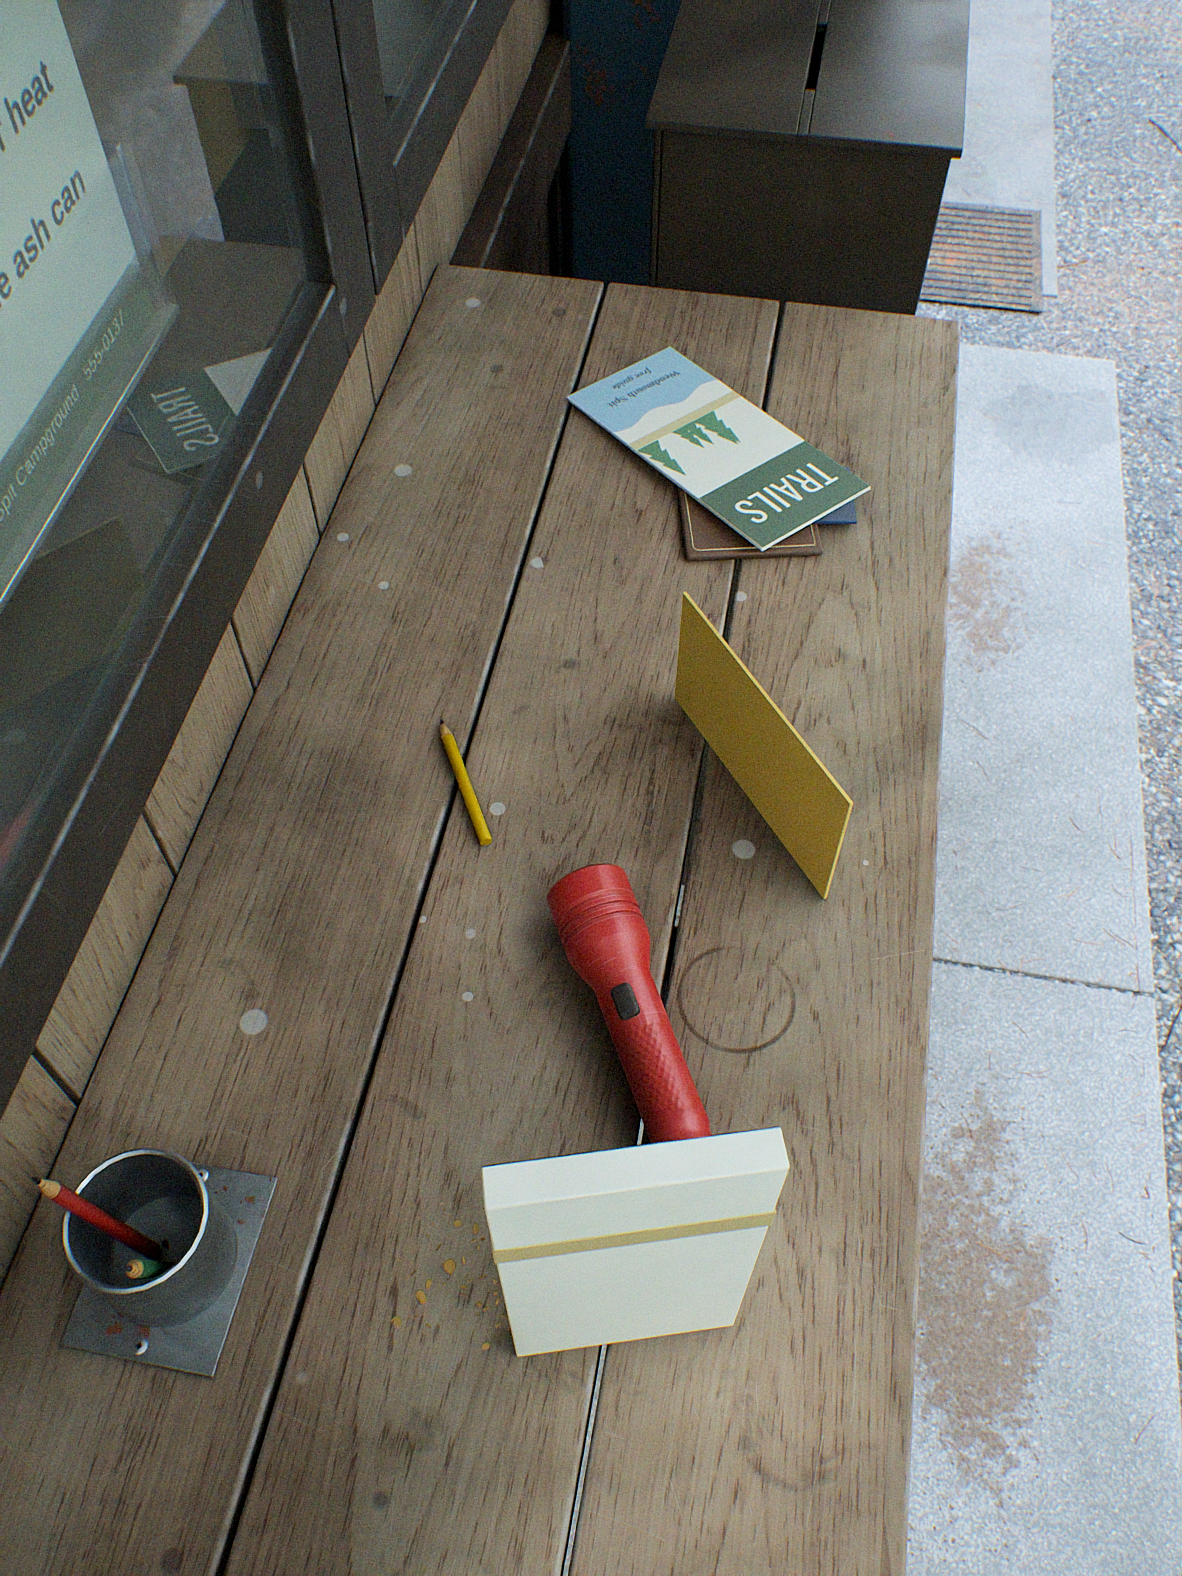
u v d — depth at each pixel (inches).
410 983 27.32
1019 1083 63.92
